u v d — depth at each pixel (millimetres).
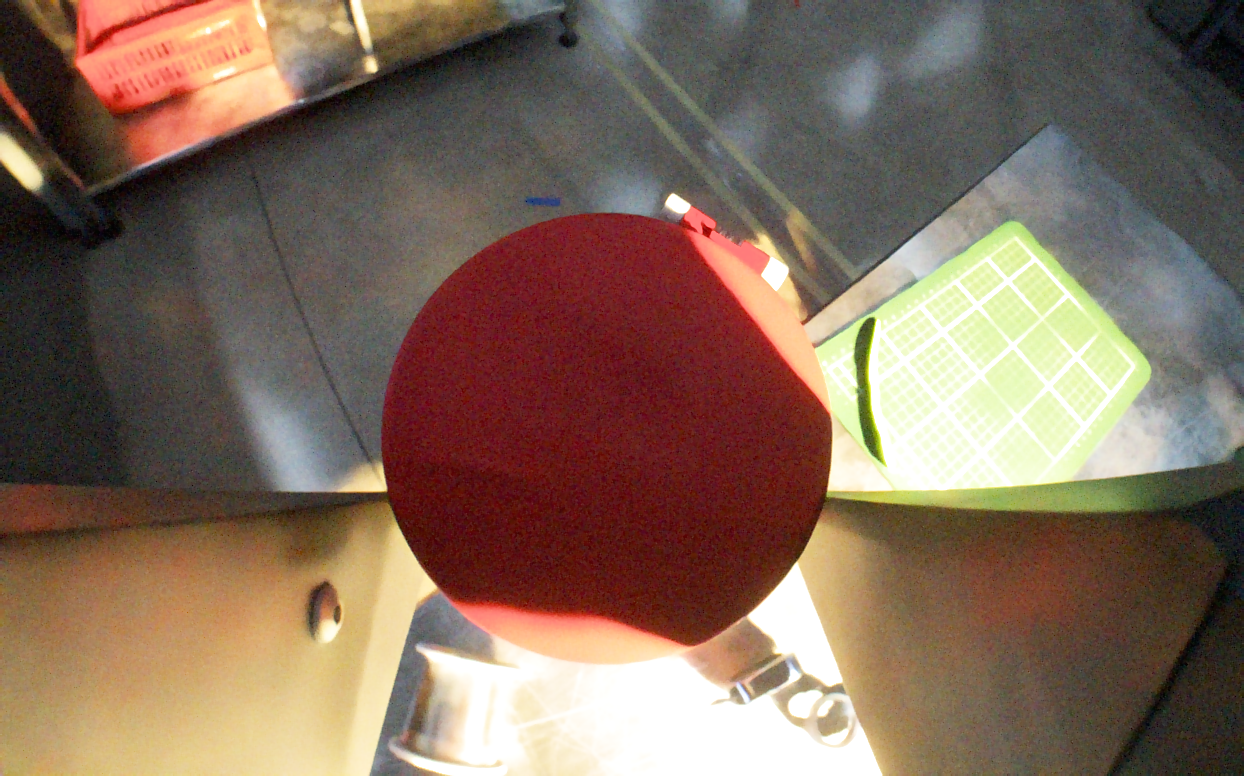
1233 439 554
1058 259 652
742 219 1530
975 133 2020
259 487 786
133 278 888
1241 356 635
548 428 75
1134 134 2319
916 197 1755
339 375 970
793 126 1795
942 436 478
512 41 1678
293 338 974
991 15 2565
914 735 56
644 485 77
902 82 2079
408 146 1348
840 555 82
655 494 77
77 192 808
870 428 466
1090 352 577
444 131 1411
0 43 1020
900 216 1692
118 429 722
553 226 85
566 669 295
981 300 582
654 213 1463
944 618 55
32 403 665
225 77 1114
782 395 89
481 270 78
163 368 823
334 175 1226
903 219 1688
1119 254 686
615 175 1498
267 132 1222
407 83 1463
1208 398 582
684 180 1554
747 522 80
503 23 1509
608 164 1512
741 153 1669
